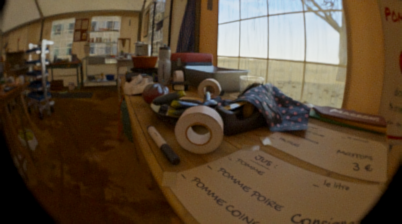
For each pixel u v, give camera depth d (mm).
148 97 480
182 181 181
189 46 1549
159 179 179
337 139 240
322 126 329
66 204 251
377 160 79
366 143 162
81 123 1571
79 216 238
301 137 293
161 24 2249
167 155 226
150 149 257
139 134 308
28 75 1019
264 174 193
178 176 192
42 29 2434
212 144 256
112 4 3710
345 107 486
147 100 482
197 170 210
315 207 88
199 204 137
